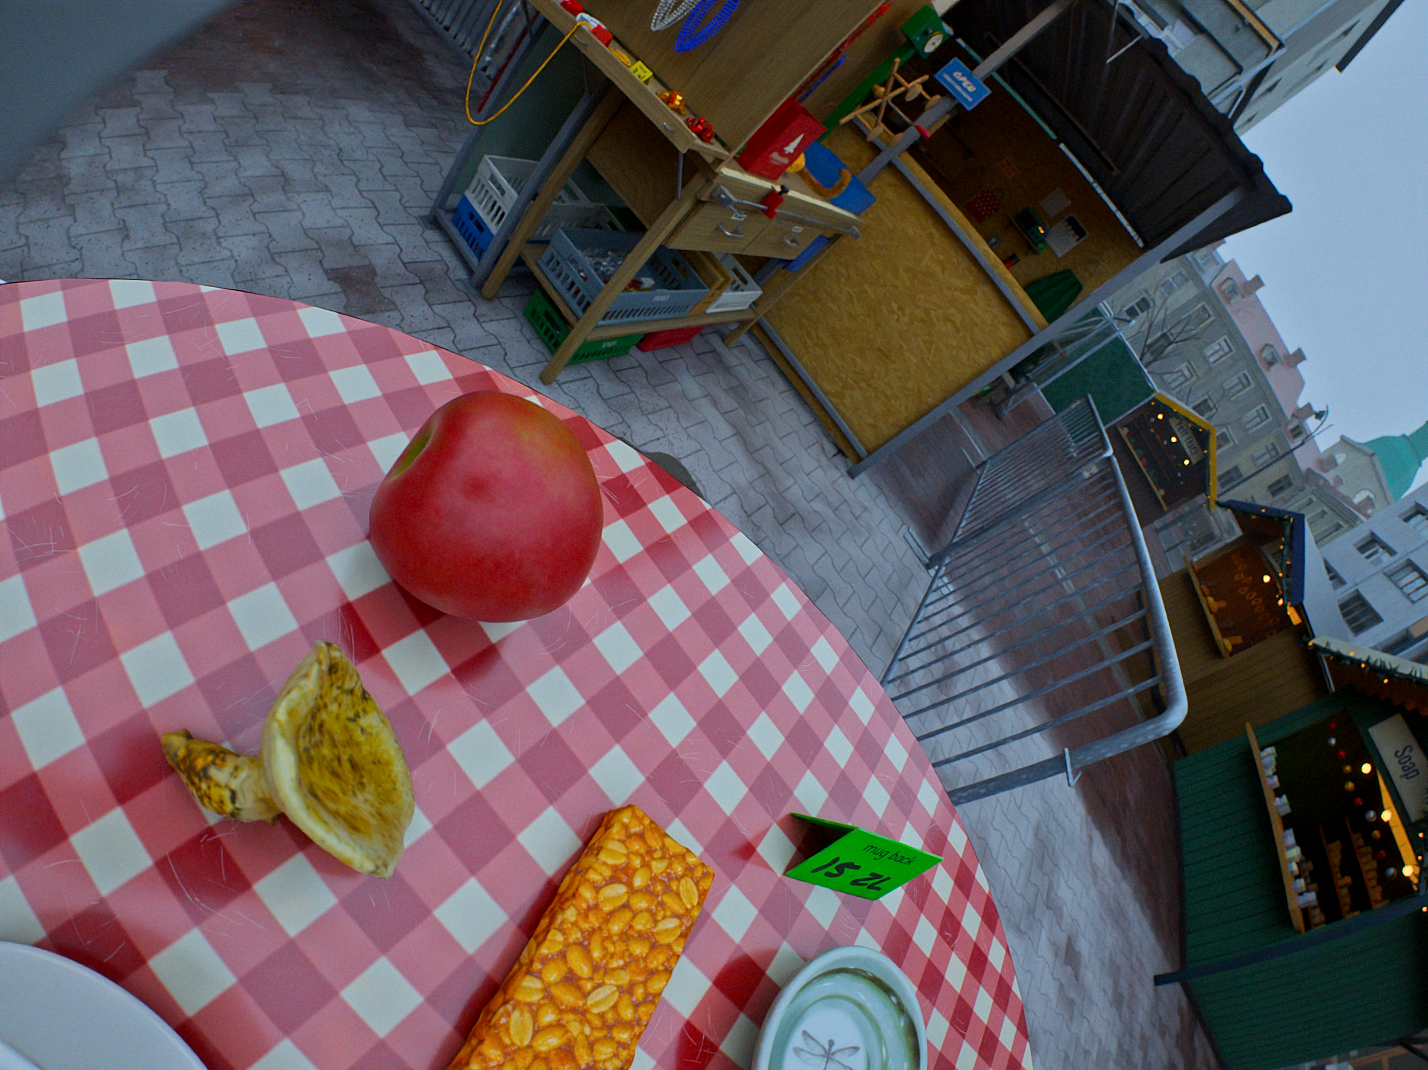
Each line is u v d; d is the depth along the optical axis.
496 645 0.192
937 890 0.273
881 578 2.621
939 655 2.647
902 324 2.555
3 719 0.079
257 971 0.098
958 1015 0.235
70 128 0.918
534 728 0.186
